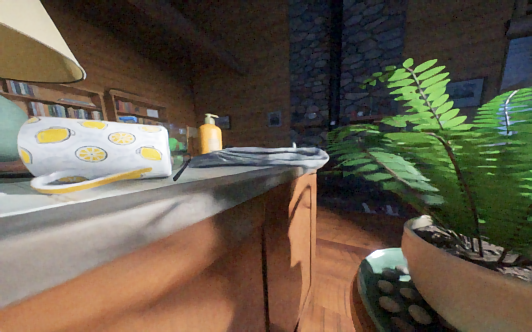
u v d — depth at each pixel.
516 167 0.136
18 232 0.059
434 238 0.231
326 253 0.903
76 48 2.263
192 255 0.134
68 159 0.124
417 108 0.188
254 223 0.217
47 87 2.018
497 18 1.778
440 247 0.210
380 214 1.447
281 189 0.294
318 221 1.325
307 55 2.642
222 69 3.431
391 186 0.071
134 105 2.870
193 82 3.843
